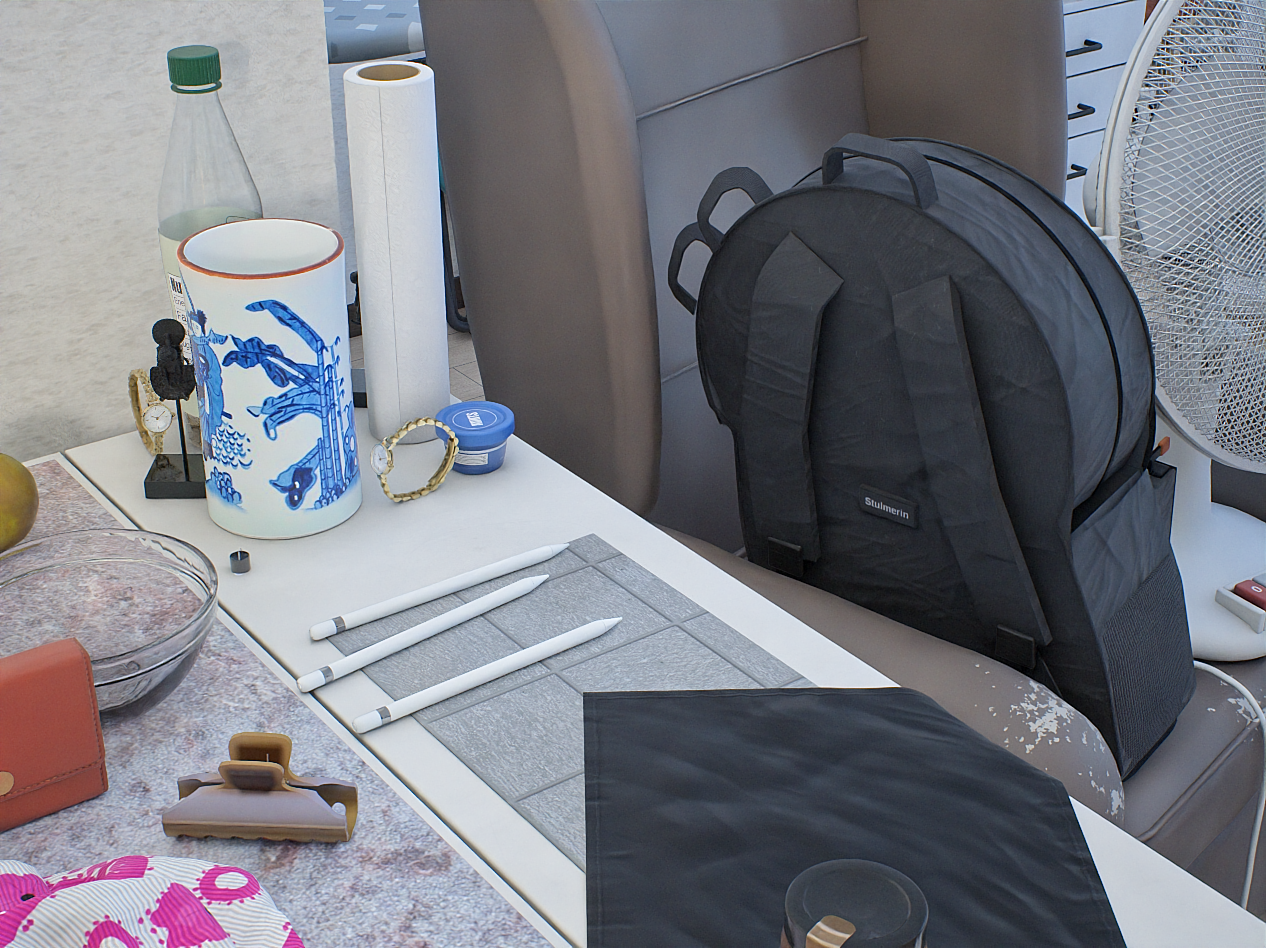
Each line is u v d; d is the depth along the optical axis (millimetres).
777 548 1527
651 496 1495
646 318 1422
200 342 1133
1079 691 1416
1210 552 1692
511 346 1552
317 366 1140
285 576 1139
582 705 1015
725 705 1013
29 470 1261
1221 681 1598
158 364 1207
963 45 1836
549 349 1507
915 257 1326
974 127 1863
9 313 1269
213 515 1194
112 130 1264
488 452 1246
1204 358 1671
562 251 1442
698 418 1728
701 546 1488
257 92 1316
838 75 1853
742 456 1540
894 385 1391
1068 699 1426
